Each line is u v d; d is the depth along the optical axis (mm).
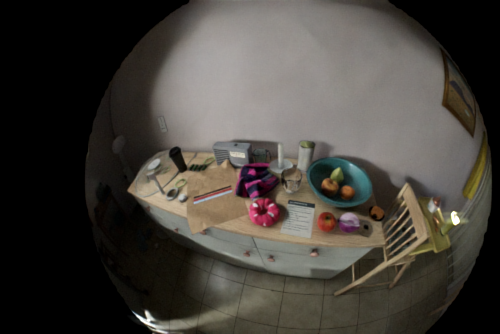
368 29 281
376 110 542
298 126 667
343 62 431
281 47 421
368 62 401
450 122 406
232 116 663
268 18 316
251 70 501
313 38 377
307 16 299
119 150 555
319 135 683
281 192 619
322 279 1050
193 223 491
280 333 685
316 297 933
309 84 525
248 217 526
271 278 1056
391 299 792
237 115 658
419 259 1022
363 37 322
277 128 688
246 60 467
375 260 1131
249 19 315
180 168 665
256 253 679
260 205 531
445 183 698
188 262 1048
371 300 842
